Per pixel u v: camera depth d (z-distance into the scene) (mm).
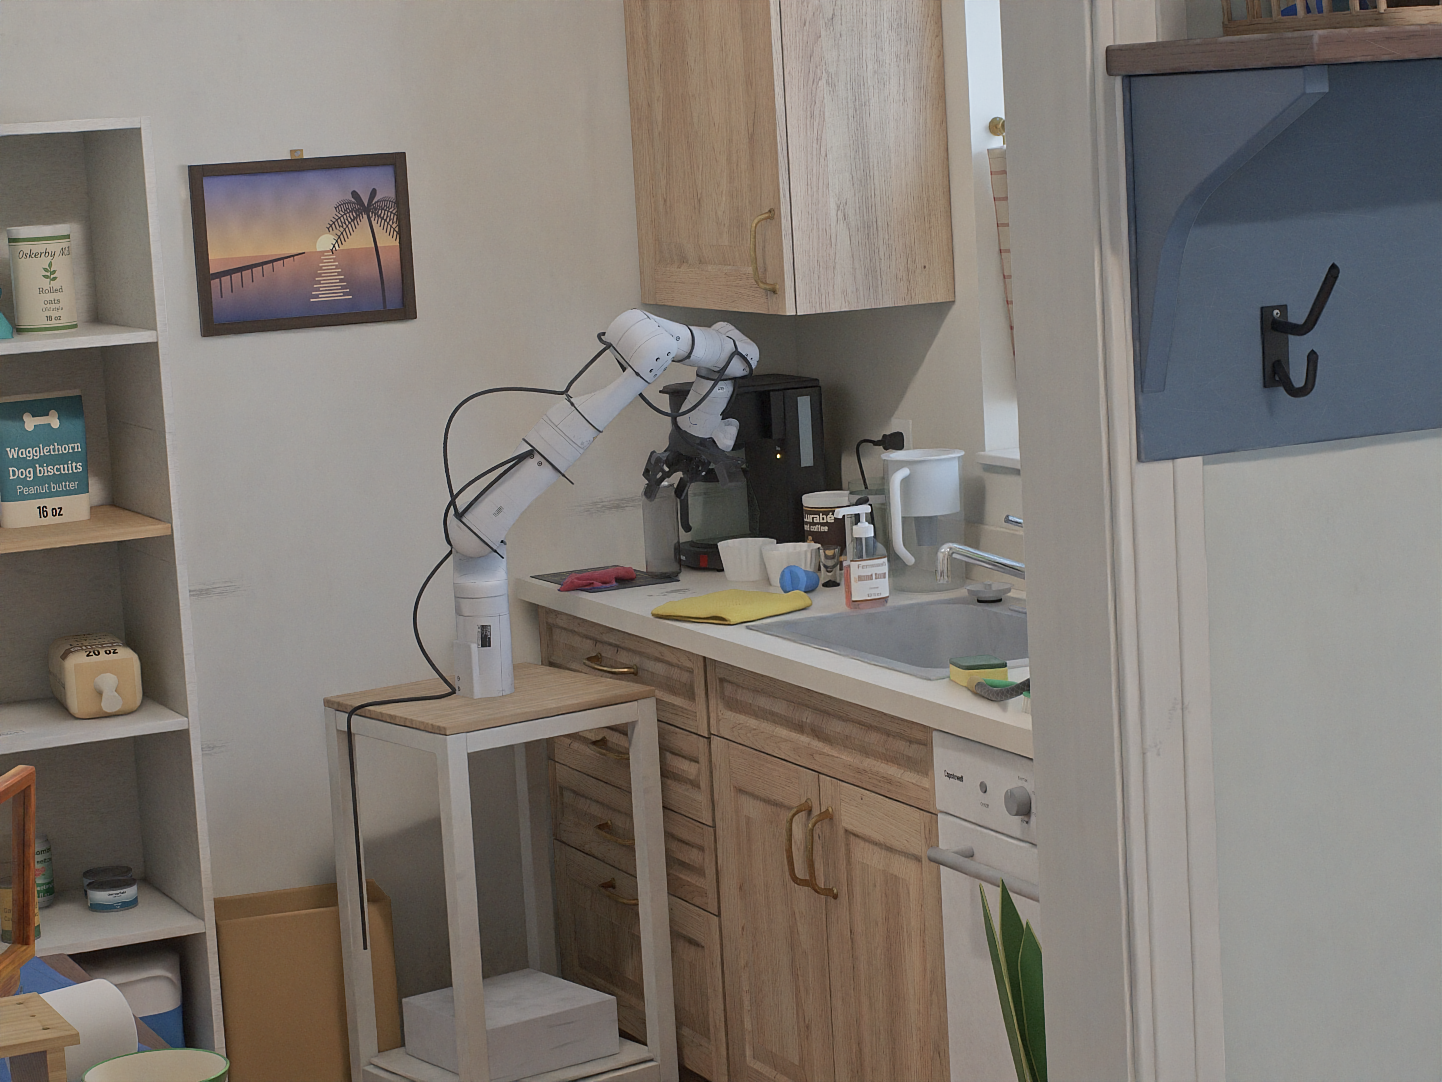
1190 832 2391
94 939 5389
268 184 5785
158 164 5706
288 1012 5721
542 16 5985
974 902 4598
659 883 5545
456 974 5340
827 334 6151
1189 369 2346
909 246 5635
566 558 6114
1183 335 2341
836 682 4880
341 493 5911
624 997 5898
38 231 5388
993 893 4544
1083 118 2320
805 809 5091
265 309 5806
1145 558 2354
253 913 5862
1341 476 2439
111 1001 3462
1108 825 2396
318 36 5807
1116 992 2412
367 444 5923
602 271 6087
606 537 6145
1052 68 2351
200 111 5729
